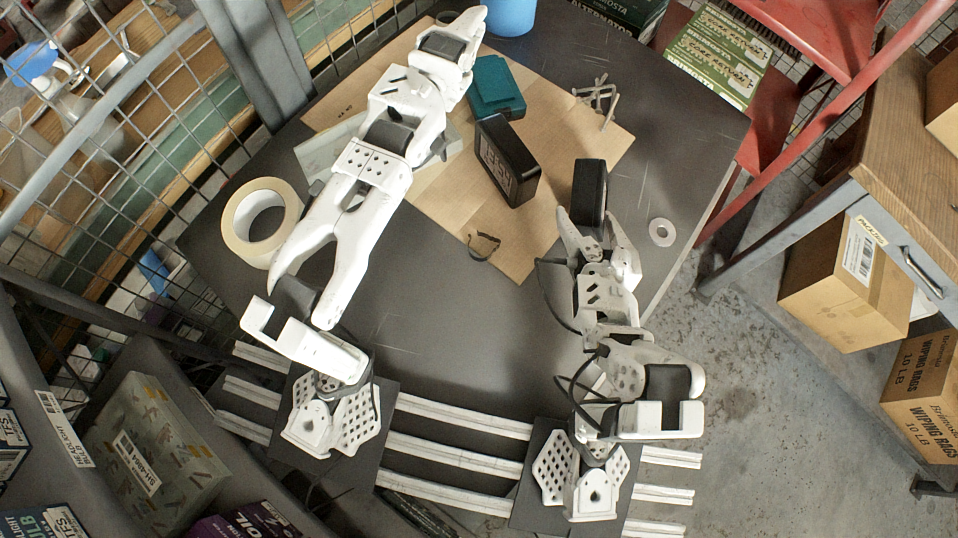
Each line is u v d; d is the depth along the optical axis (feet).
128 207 1.892
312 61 2.397
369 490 1.574
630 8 3.252
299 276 1.928
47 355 1.819
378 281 1.921
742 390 4.555
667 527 1.524
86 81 2.375
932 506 3.868
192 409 1.963
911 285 3.226
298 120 2.190
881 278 3.253
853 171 2.210
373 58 2.299
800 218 2.980
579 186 1.648
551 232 1.972
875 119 2.252
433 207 2.010
